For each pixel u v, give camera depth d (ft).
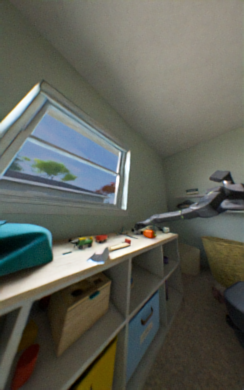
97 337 0.917
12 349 0.549
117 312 1.157
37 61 2.188
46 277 0.746
